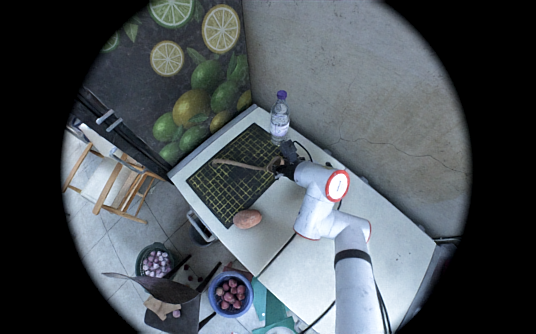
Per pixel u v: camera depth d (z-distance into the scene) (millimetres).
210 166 694
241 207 616
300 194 638
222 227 586
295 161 485
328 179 333
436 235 589
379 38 320
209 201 627
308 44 477
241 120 808
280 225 588
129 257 1250
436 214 529
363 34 341
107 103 339
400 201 658
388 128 486
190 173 683
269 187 653
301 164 444
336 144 745
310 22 412
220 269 1242
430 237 592
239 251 549
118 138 425
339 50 422
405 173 545
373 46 346
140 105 422
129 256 1254
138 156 527
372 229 569
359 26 332
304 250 547
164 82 437
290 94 727
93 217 1402
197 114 631
